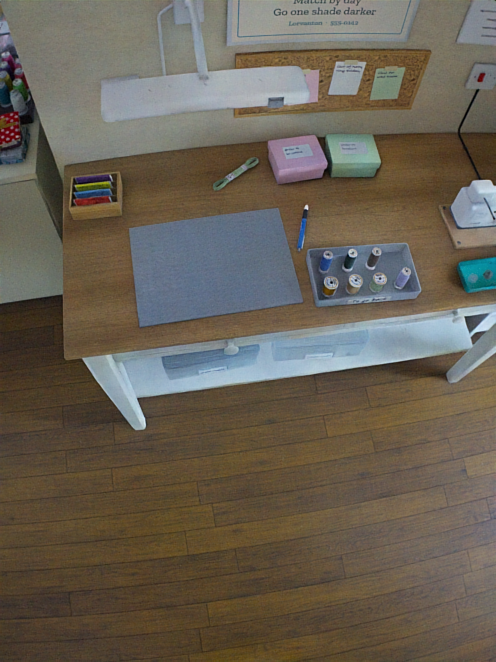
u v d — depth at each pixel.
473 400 1.944
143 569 1.687
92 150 1.314
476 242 1.256
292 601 1.656
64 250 1.230
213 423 1.892
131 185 1.308
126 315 1.167
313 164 1.272
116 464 1.825
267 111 1.271
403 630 1.616
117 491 1.788
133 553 1.707
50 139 1.248
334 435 1.884
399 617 1.634
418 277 1.224
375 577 1.689
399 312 1.186
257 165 1.342
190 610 1.638
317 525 1.759
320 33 1.069
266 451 1.857
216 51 1.092
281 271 1.214
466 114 1.345
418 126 1.396
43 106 1.147
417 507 1.785
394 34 1.085
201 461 1.838
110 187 1.243
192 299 1.181
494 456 1.858
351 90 1.235
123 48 1.044
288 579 1.685
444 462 1.849
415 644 1.596
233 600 1.655
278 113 1.278
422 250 1.254
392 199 1.312
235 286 1.196
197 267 1.213
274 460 1.845
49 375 1.946
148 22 0.994
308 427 1.894
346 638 1.607
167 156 1.348
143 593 1.655
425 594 1.664
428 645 1.594
